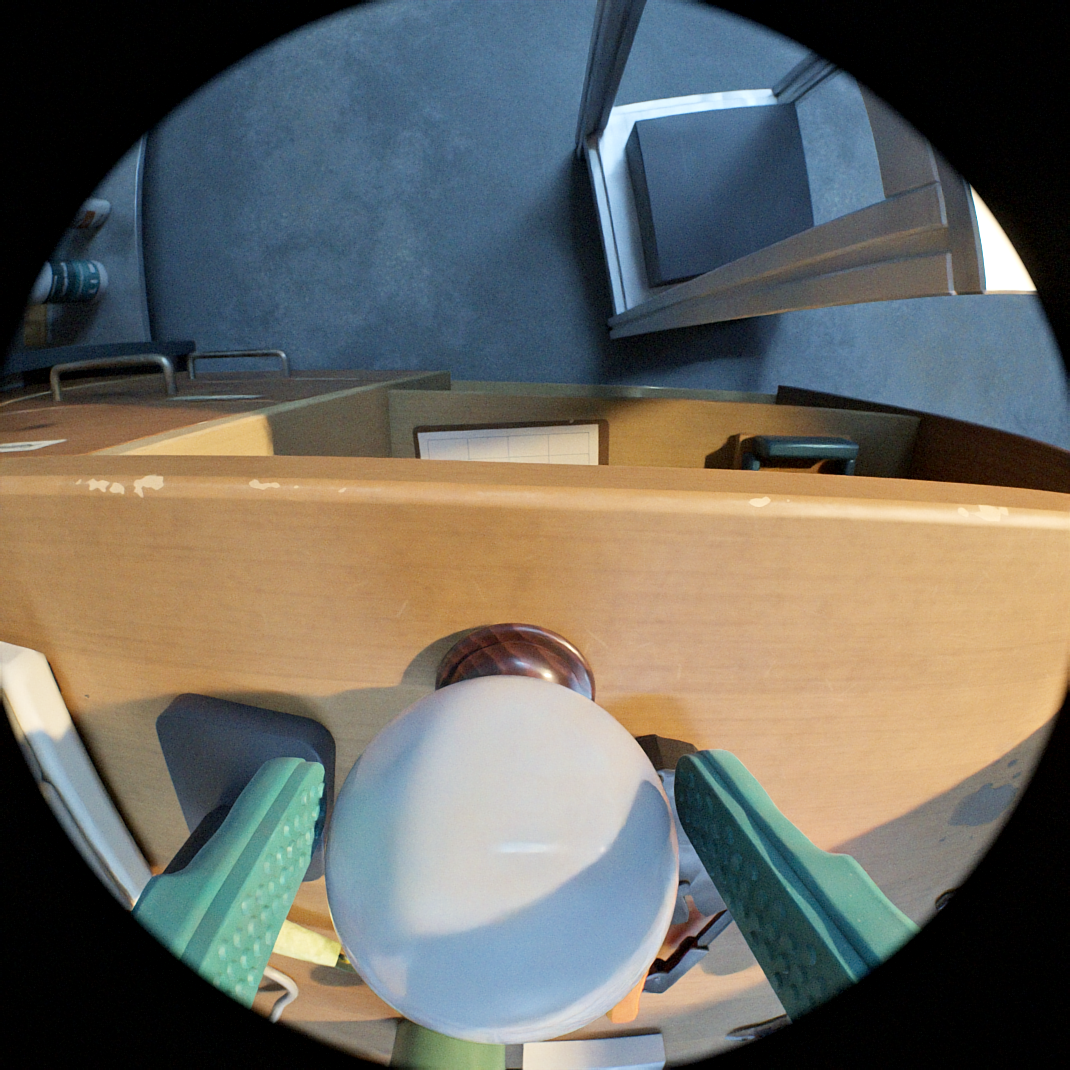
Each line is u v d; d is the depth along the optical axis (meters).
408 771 0.087
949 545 0.143
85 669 0.167
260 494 0.141
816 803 0.184
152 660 0.164
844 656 0.158
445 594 0.151
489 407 0.550
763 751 0.173
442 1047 0.238
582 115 0.723
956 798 0.186
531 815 0.078
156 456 0.171
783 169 0.670
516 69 0.820
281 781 0.082
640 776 0.095
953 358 0.990
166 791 0.190
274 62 0.800
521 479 0.150
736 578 0.148
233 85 0.813
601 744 0.095
